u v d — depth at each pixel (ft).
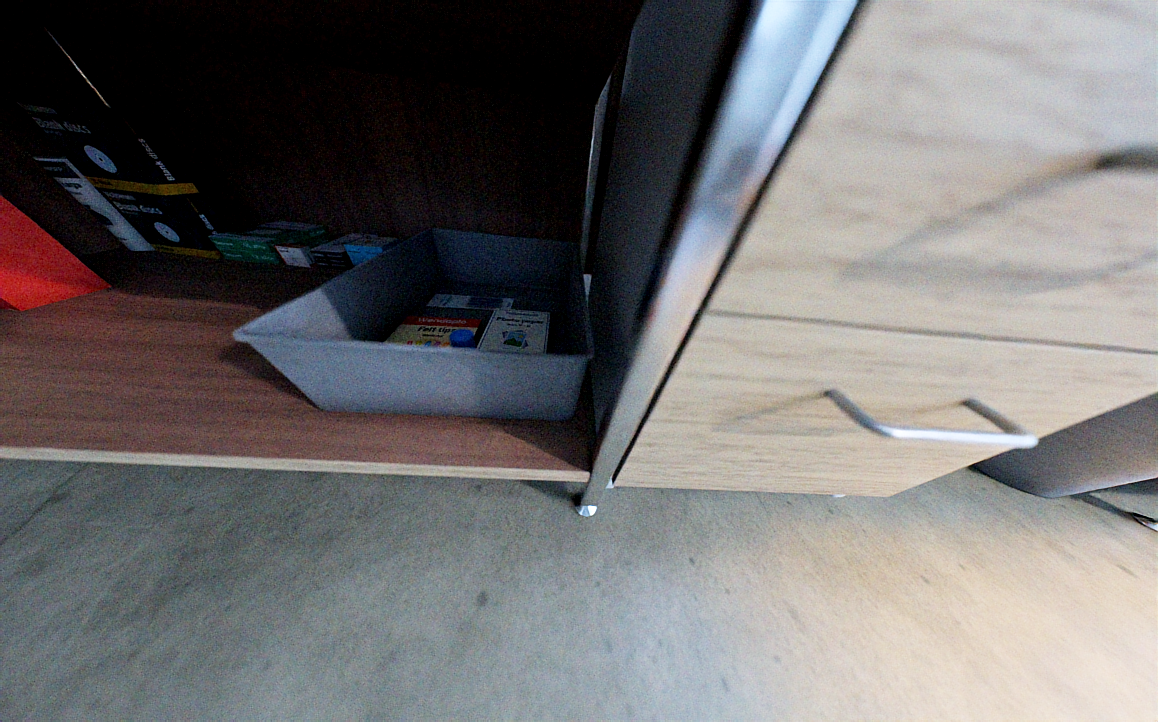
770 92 0.250
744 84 0.246
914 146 0.317
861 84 0.281
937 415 0.705
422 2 0.721
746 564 1.032
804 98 0.305
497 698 0.721
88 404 0.867
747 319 0.494
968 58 0.269
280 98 1.714
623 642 0.830
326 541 0.956
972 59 0.269
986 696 0.816
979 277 0.433
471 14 0.753
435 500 1.102
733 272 0.427
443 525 1.033
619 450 0.732
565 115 1.771
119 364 1.012
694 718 0.728
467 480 1.181
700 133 0.301
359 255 1.818
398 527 1.012
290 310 0.815
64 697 0.656
